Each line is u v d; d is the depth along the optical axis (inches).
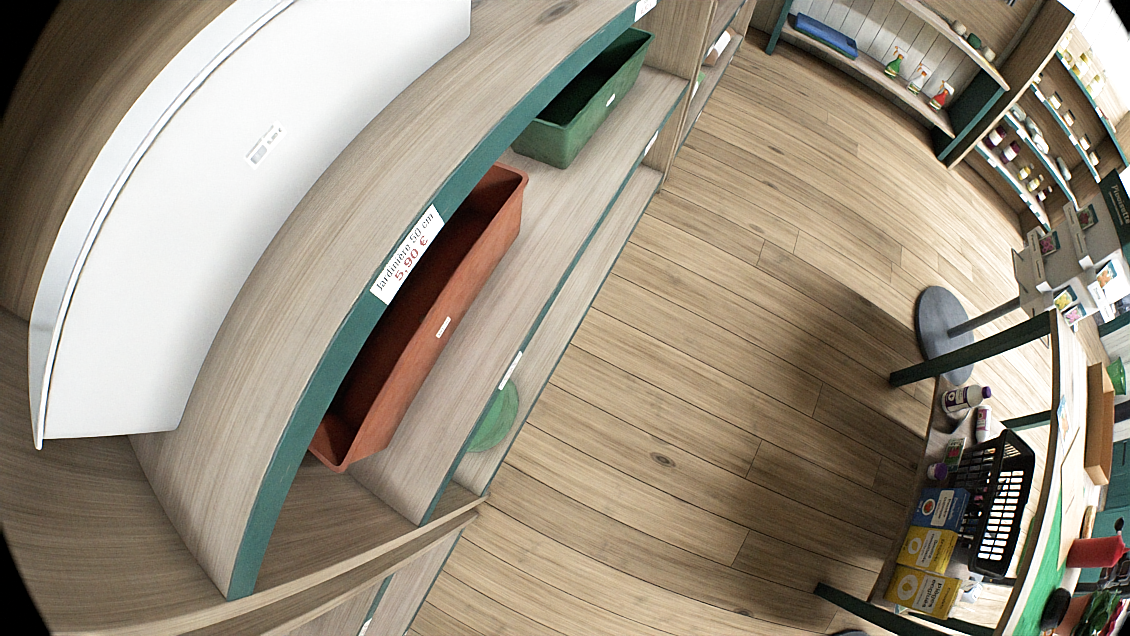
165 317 5.66
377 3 6.96
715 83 54.94
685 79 32.83
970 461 27.44
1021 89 28.11
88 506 2.72
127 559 3.07
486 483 35.83
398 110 10.31
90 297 3.03
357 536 14.77
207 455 6.76
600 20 12.03
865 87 66.41
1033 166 40.74
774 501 39.30
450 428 22.43
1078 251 14.99
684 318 46.45
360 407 22.58
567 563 37.37
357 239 8.74
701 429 42.23
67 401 2.43
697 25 26.55
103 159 3.95
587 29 11.75
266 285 8.35
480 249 21.02
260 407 7.30
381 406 18.19
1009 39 25.60
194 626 3.80
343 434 20.16
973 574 27.25
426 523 21.70
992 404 41.77
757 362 44.73
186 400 7.10
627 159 28.97
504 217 21.83
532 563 37.30
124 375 4.48
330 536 13.13
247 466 6.79
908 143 60.56
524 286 25.40
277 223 8.69
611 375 44.21
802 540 37.50
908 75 56.04
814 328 46.17
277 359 7.70
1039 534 10.14
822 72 66.44
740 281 48.14
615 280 47.95
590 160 28.89
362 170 9.49
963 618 28.84
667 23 27.75
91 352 3.26
